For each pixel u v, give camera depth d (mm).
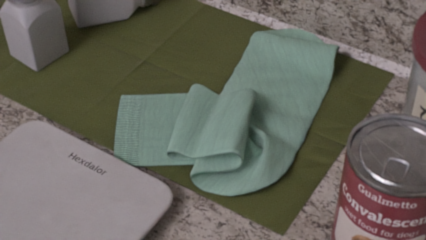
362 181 471
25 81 709
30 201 576
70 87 700
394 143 493
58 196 579
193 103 658
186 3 798
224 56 729
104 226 556
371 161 481
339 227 528
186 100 664
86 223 559
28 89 700
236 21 771
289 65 711
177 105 675
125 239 547
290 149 625
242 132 607
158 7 794
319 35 739
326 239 564
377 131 502
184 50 738
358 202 486
